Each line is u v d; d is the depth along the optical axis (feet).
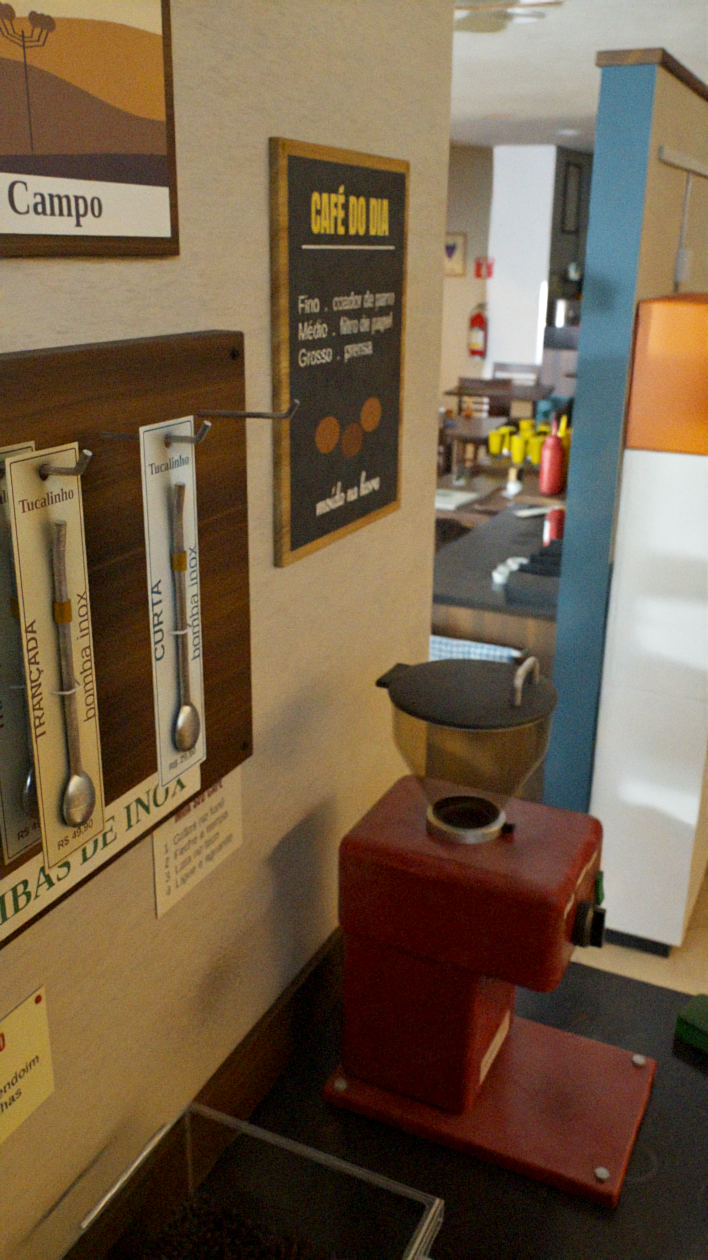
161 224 2.693
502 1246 3.485
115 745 2.746
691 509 8.323
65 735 2.257
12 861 2.455
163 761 2.614
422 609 4.935
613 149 7.736
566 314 34.922
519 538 11.705
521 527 12.166
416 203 4.171
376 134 3.773
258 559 3.488
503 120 26.899
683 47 16.830
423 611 4.951
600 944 3.649
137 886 3.144
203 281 2.968
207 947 3.586
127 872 3.085
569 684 9.130
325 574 3.955
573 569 8.810
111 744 2.729
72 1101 3.016
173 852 3.284
